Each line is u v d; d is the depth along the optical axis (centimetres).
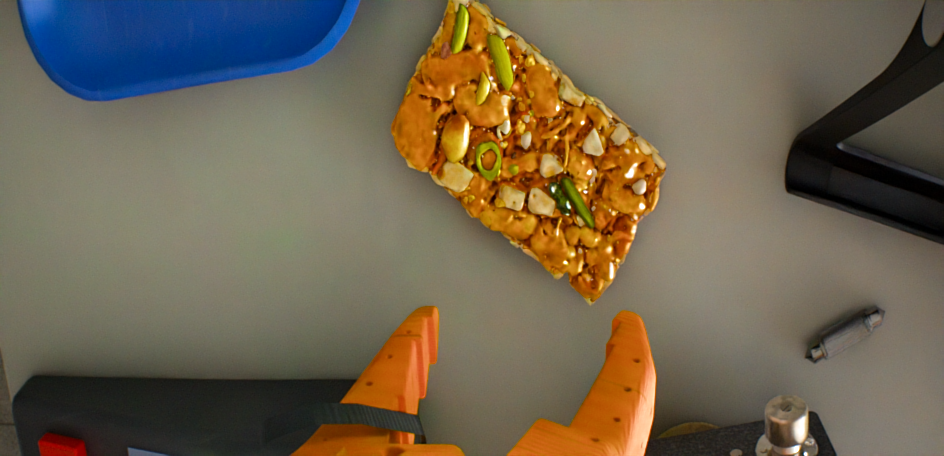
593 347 34.3
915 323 33.1
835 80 30.9
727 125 31.6
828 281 32.9
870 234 32.3
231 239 34.1
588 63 31.4
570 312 33.9
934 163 31.4
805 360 33.8
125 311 35.3
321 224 33.7
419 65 30.7
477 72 30.5
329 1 30.5
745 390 34.3
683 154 32.0
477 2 30.3
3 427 147.7
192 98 32.8
